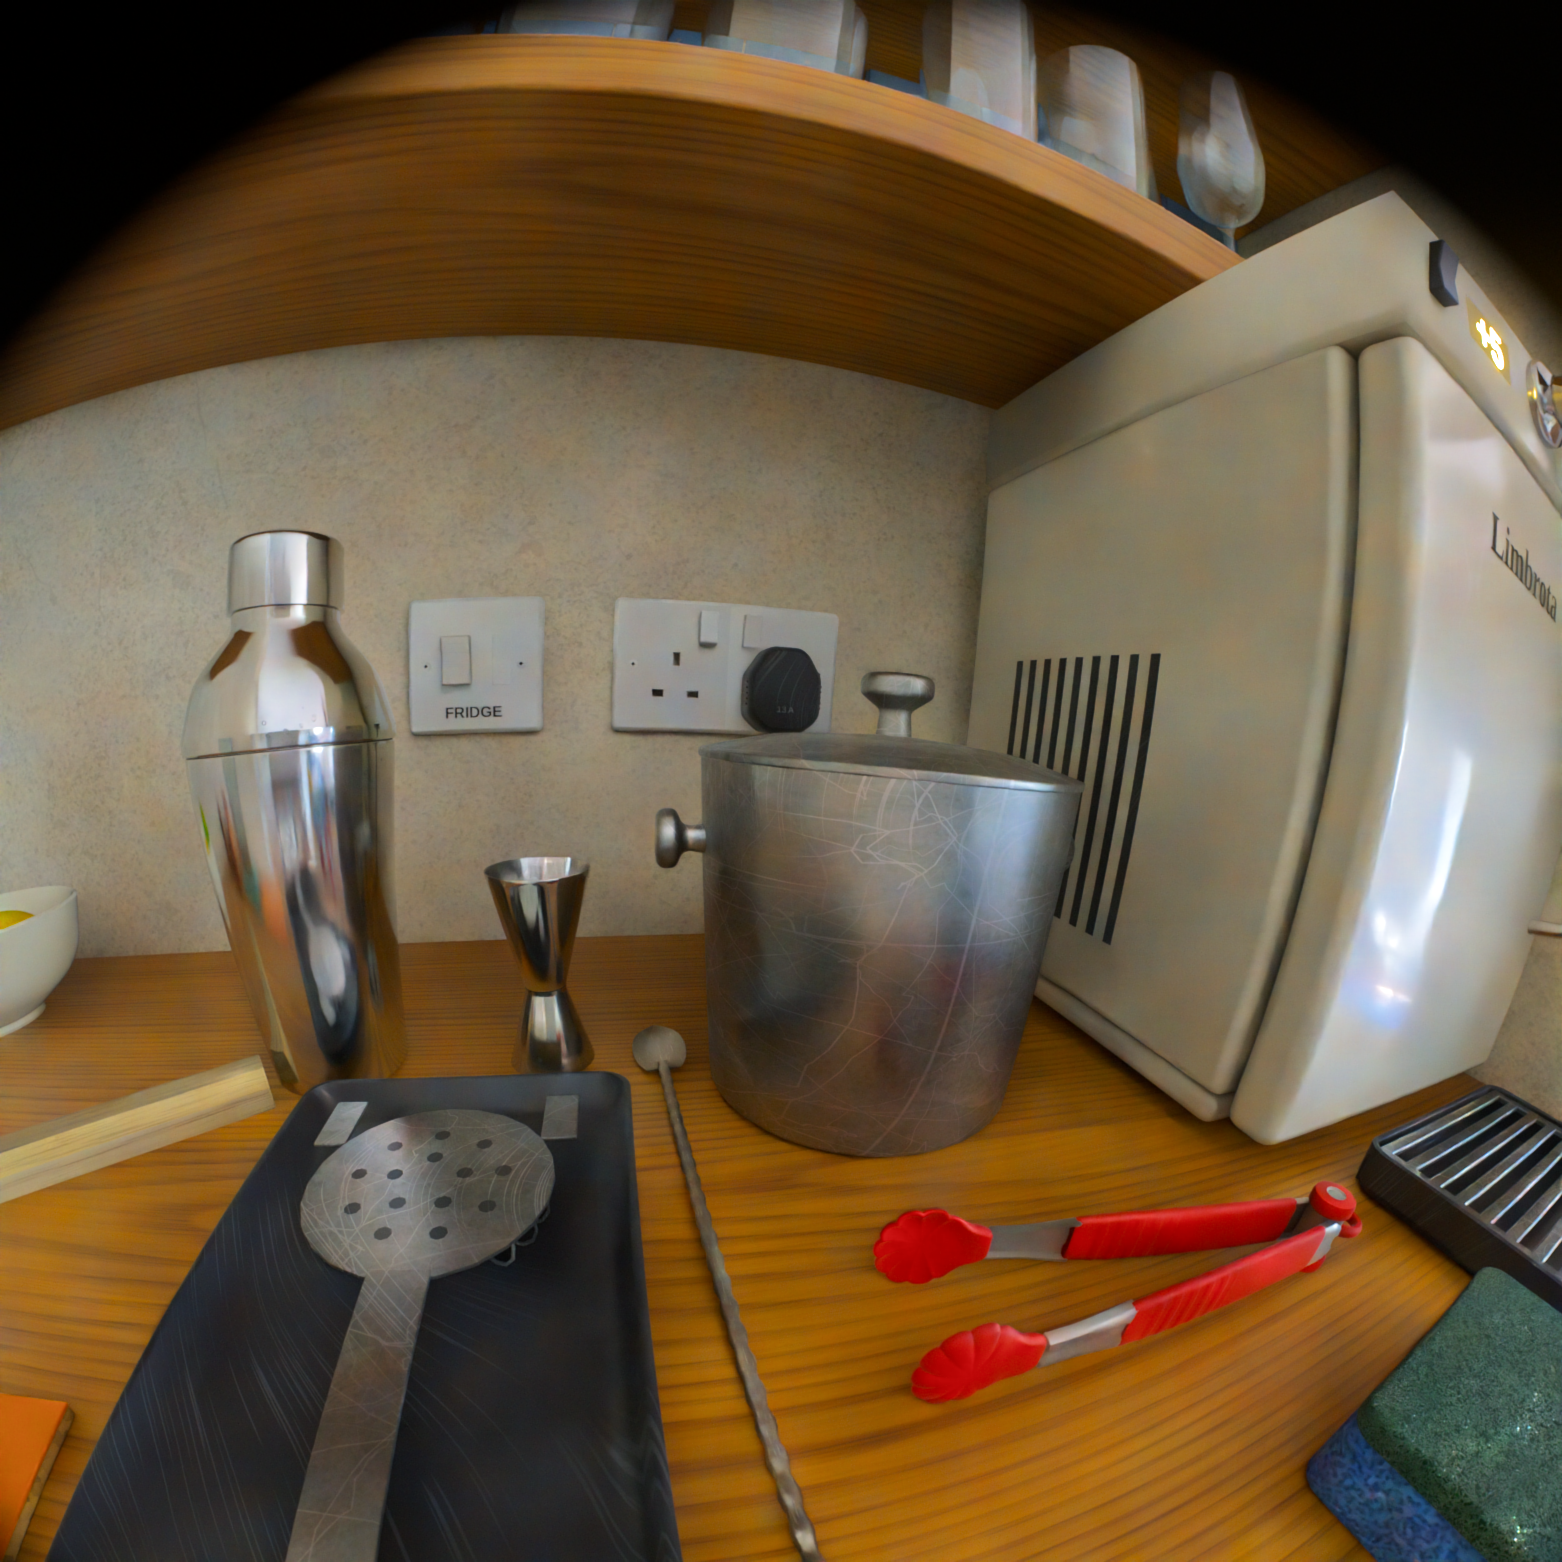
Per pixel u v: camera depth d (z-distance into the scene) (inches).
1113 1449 4.71
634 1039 11.39
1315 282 4.63
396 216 5.90
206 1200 6.36
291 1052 8.42
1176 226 6.35
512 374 11.17
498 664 13.66
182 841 12.99
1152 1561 3.63
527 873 10.38
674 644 14.61
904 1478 4.58
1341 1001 7.33
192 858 13.24
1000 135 5.31
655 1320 6.09
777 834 7.49
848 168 5.92
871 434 13.83
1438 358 4.17
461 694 13.71
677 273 8.92
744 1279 6.74
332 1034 8.59
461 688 13.65
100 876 12.42
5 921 8.29
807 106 4.76
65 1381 3.48
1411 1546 2.80
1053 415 10.85
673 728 15.41
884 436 13.92
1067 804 7.67
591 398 11.93
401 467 11.40
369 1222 5.96
